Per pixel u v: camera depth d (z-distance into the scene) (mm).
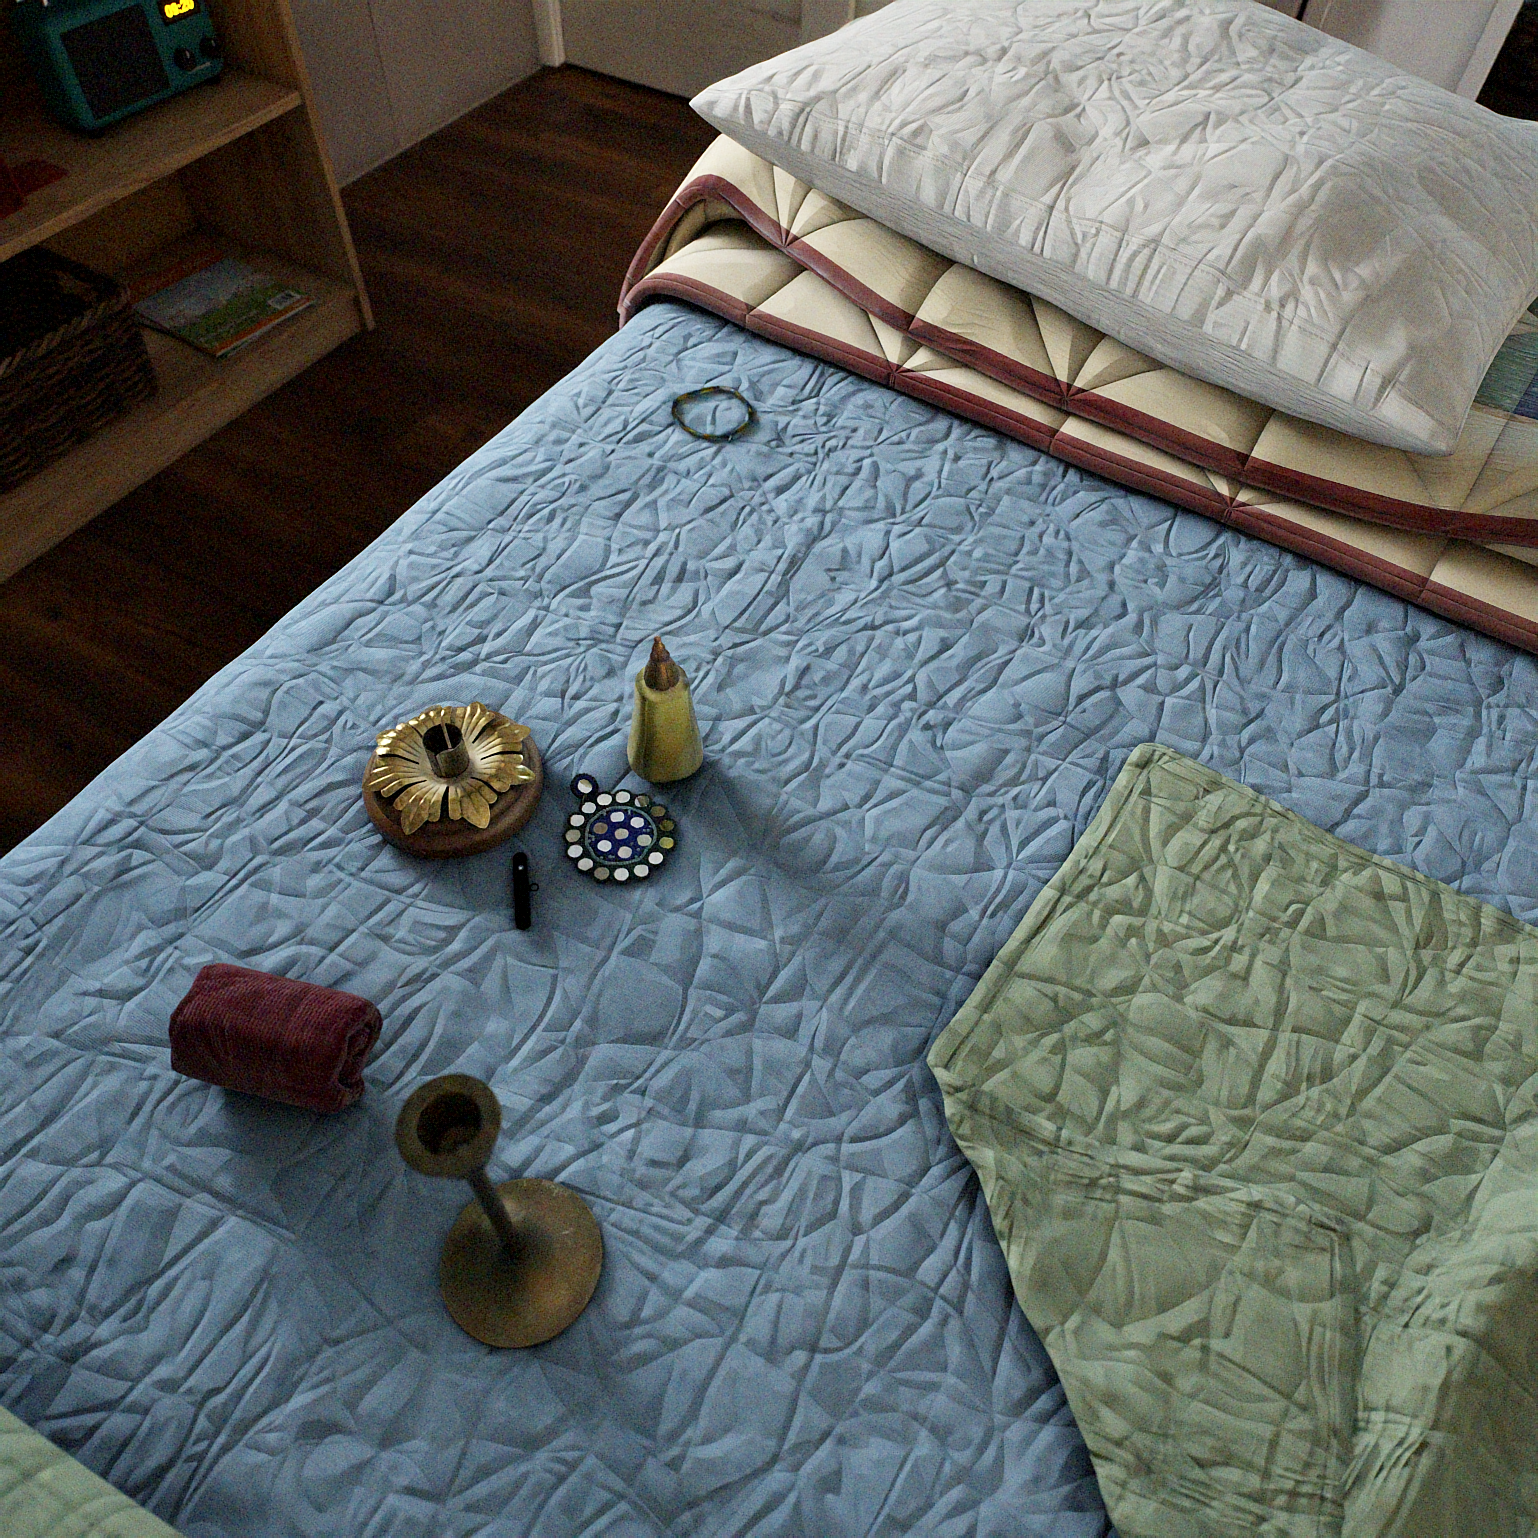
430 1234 546
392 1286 532
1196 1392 508
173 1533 416
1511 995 633
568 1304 526
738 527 858
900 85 904
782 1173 571
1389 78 901
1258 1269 540
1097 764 732
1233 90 871
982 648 789
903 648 788
